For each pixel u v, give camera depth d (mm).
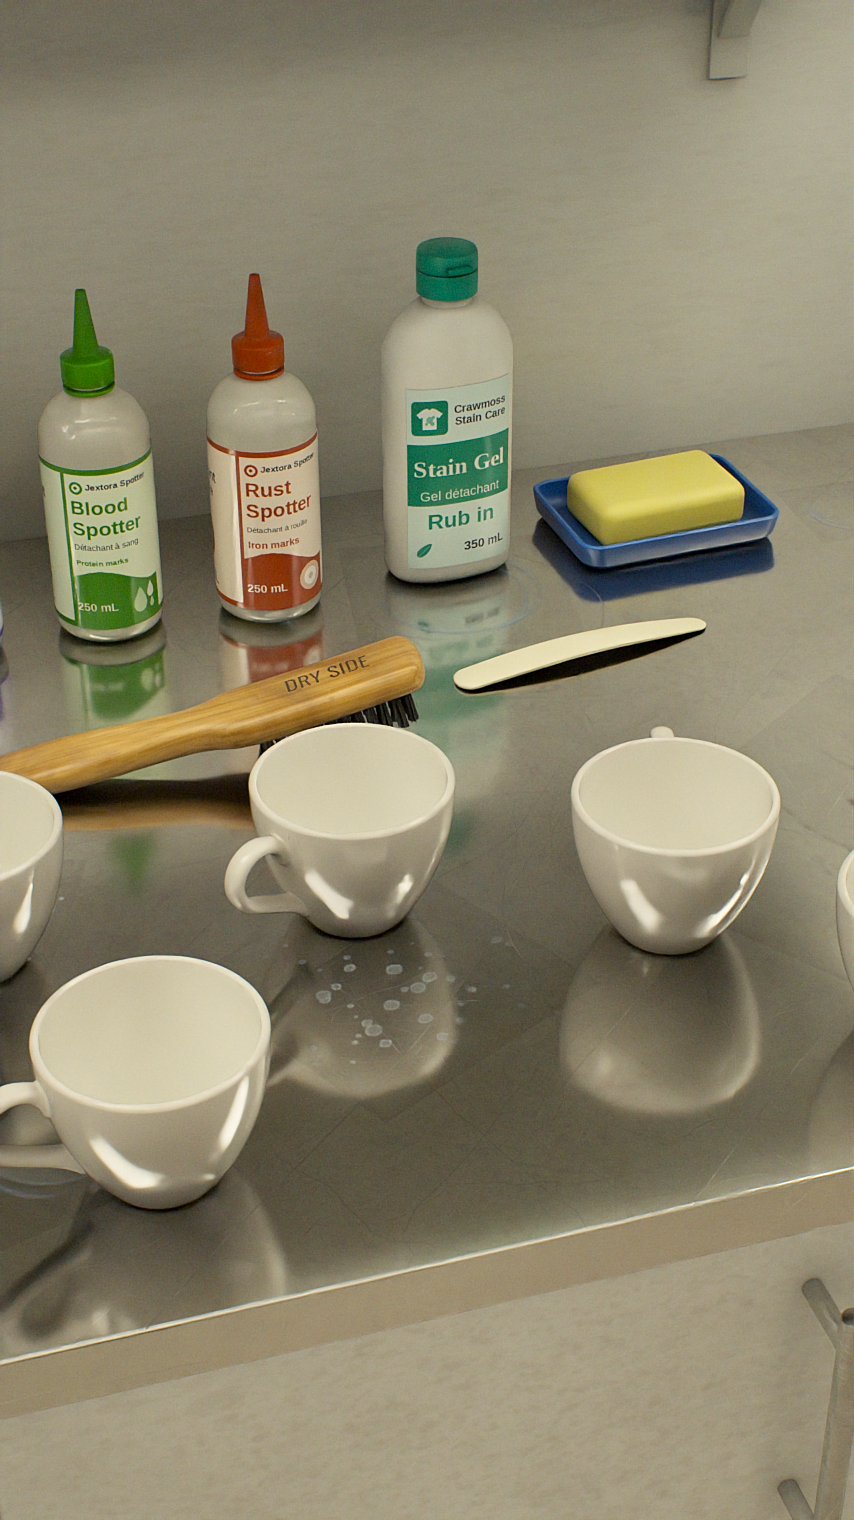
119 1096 907
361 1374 913
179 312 1291
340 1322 857
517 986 991
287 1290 845
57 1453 886
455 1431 949
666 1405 981
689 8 1284
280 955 1010
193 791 1117
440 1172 896
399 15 1238
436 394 1219
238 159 1254
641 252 1357
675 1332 957
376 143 1272
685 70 1303
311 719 1114
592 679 1202
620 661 1217
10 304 1260
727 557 1313
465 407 1228
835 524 1346
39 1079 842
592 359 1385
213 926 1027
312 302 1312
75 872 1062
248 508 1207
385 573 1298
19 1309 837
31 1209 880
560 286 1353
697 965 1003
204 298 1291
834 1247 958
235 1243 865
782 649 1227
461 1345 922
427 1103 929
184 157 1245
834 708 1178
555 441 1408
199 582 1290
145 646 1232
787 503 1368
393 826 1047
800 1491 1031
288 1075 944
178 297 1286
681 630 1236
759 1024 970
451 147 1287
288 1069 947
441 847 996
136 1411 886
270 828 978
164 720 1119
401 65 1253
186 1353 841
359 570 1301
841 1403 945
